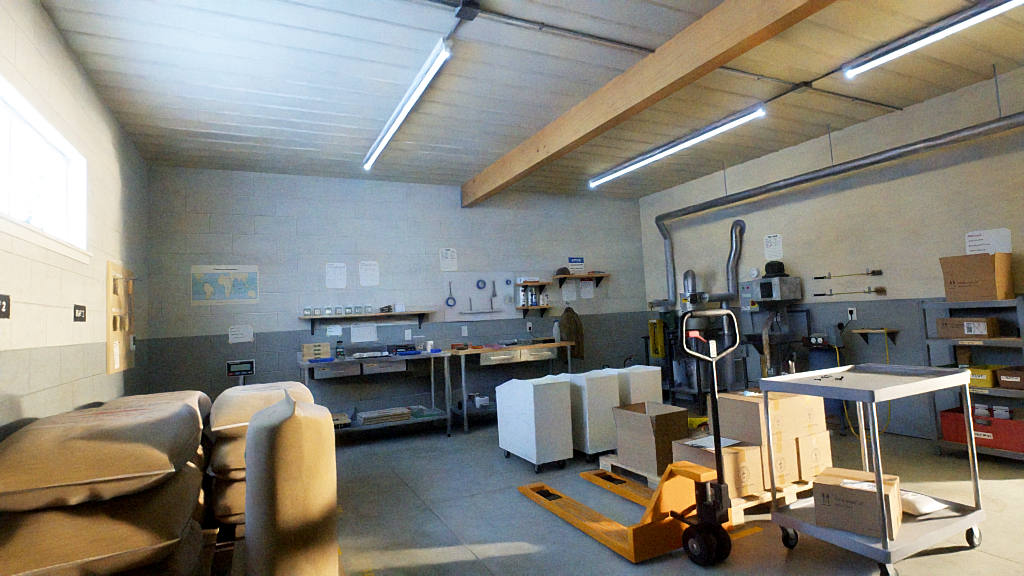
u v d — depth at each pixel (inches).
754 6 103.59
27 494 67.17
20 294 88.38
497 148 198.86
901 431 180.94
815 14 117.28
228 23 108.82
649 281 295.46
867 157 177.57
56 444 71.04
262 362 207.76
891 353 183.39
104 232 138.46
